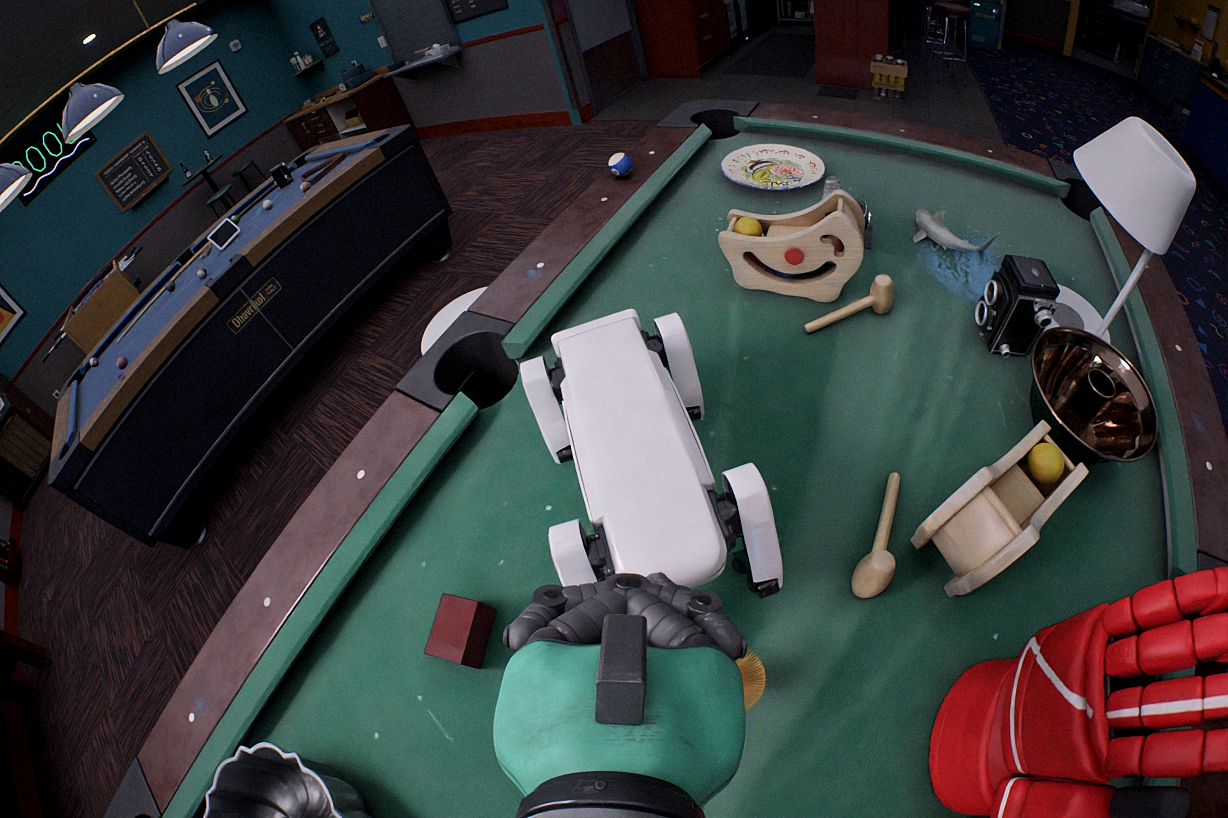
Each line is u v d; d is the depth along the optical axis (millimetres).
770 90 3270
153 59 2965
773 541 346
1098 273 549
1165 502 298
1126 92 2601
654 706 123
